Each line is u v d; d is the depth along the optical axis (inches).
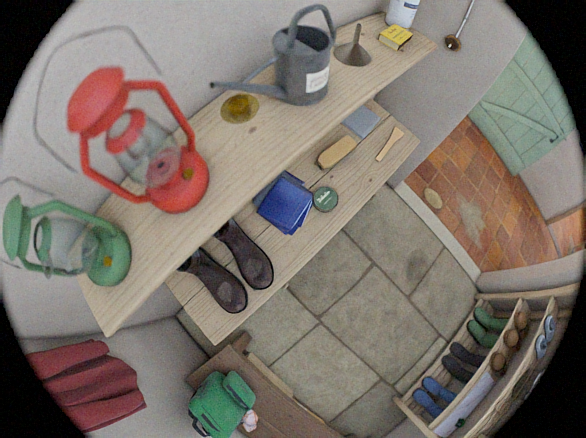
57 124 8.27
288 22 16.24
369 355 57.47
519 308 36.91
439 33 24.41
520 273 41.08
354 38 17.00
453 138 74.49
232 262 31.70
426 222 66.68
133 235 15.16
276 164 16.24
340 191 33.95
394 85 41.39
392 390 53.89
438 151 72.96
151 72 11.77
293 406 39.39
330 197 32.44
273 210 32.47
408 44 20.02
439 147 73.64
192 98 16.30
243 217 33.28
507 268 61.22
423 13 23.47
